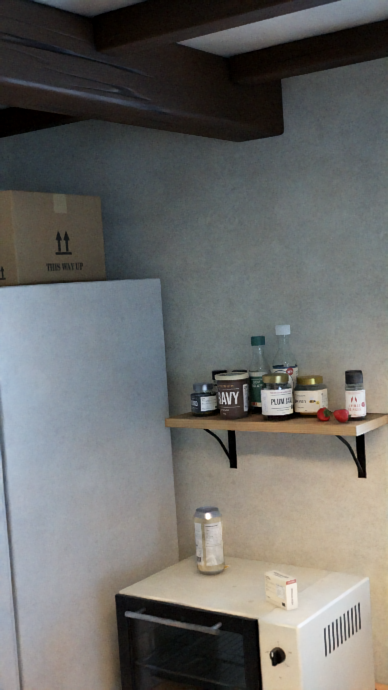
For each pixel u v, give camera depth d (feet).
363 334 7.047
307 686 5.974
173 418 7.461
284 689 5.993
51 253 7.236
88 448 7.132
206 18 4.948
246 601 6.407
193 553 8.199
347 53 6.062
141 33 5.207
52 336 6.826
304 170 7.206
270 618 6.058
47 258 7.195
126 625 6.725
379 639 7.213
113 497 7.366
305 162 7.195
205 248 7.816
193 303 7.942
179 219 7.944
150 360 7.779
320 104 7.074
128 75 5.678
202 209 7.796
